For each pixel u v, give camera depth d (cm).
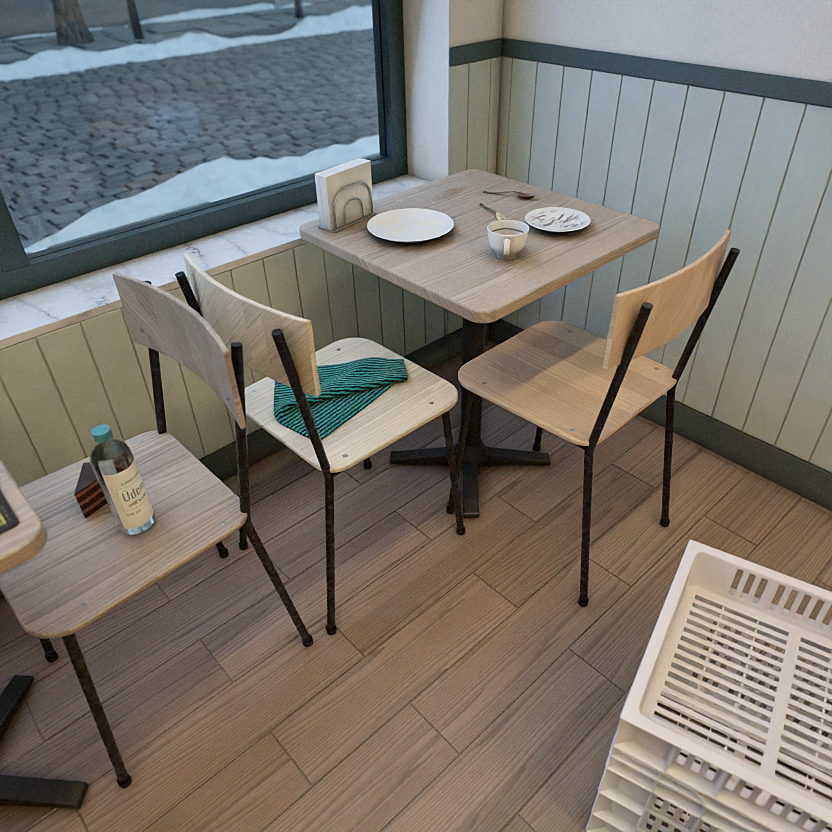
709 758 92.8
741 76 154.9
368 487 195.7
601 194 196.0
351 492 194.2
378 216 159.3
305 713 141.3
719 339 187.9
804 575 167.4
